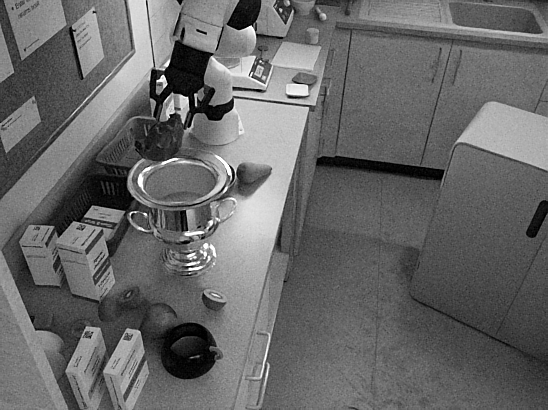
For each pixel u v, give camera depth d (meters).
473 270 2.162
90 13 1.434
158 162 1.217
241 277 1.291
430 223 2.160
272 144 1.746
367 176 3.179
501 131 1.948
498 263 2.075
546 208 1.855
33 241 1.151
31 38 1.192
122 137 1.642
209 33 1.015
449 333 2.315
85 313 1.191
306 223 2.833
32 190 1.303
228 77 1.626
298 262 2.609
